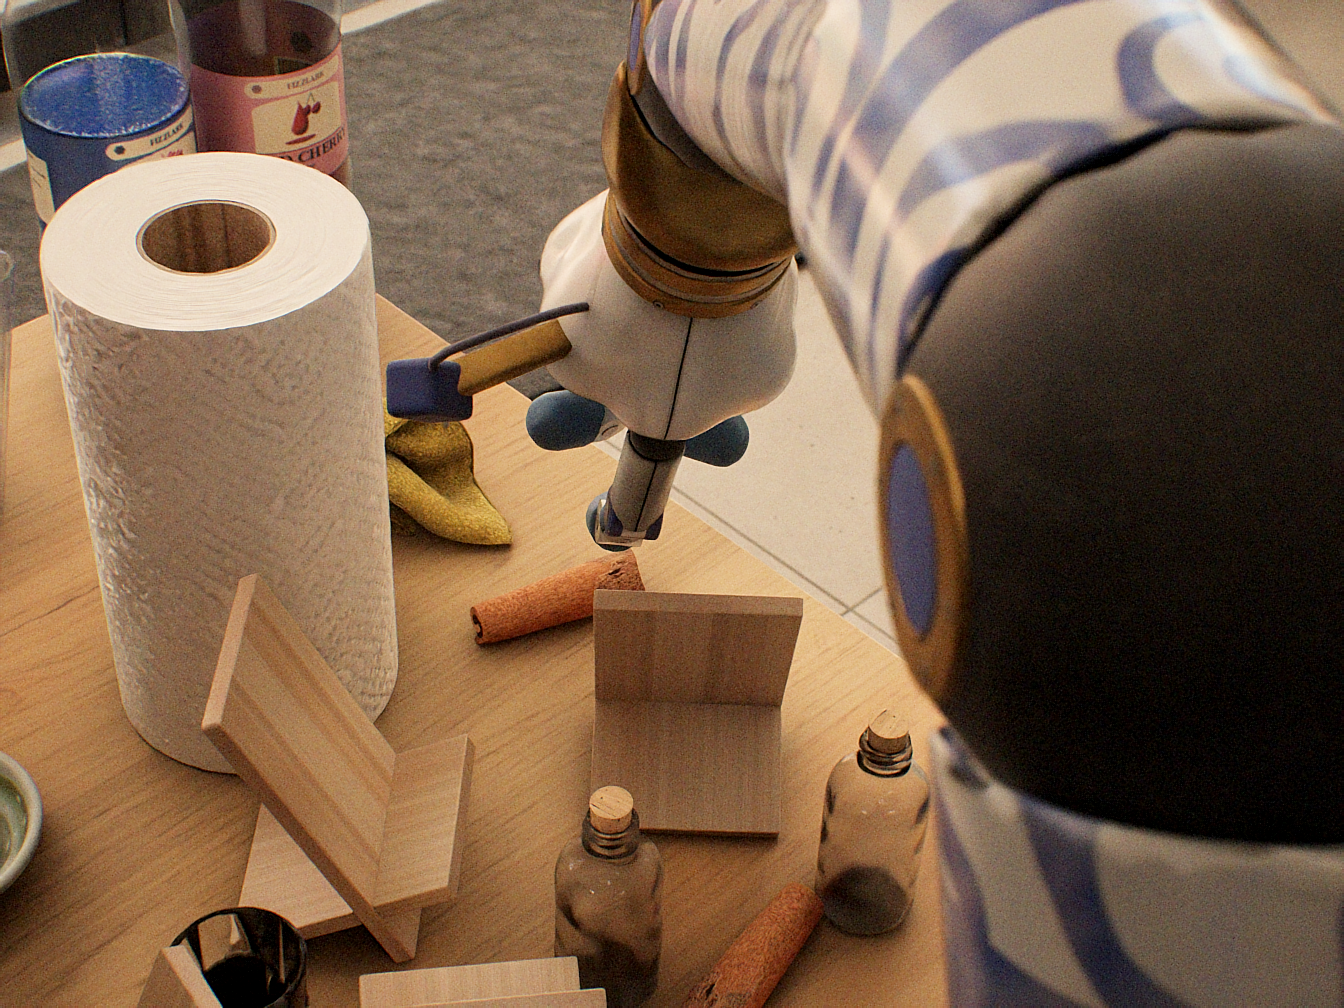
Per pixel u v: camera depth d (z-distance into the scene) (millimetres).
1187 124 275
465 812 814
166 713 866
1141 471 232
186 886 835
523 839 860
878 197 305
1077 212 254
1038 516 239
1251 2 3383
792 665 941
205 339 736
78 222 782
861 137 316
